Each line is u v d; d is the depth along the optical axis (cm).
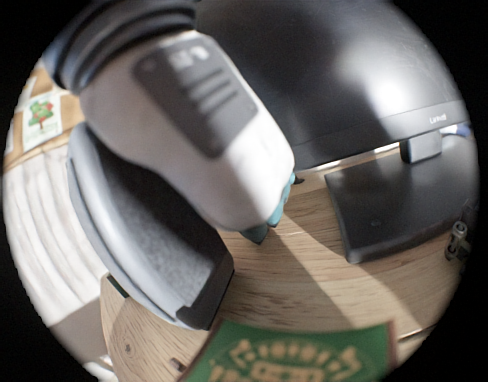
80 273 18.8
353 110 8.8
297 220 15.3
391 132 7.4
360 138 9.5
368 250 5.7
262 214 6.0
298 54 8.7
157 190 6.3
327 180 18.6
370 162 15.9
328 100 9.6
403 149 9.3
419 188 5.5
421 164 7.0
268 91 11.8
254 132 5.1
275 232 15.1
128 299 9.8
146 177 5.9
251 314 6.6
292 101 11.2
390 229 5.5
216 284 7.7
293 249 11.2
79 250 21.7
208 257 8.1
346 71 7.4
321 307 5.1
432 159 5.7
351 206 10.3
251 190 5.3
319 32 6.5
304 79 9.8
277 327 5.1
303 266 8.8
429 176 5.1
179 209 7.4
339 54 6.9
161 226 5.9
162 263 5.1
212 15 9.0
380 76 5.7
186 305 5.2
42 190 12.8
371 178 12.1
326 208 14.5
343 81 8.1
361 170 15.4
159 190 6.5
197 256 7.3
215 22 9.6
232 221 5.5
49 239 12.4
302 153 12.9
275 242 13.4
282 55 9.4
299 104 11.1
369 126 8.6
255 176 5.4
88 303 15.9
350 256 6.3
